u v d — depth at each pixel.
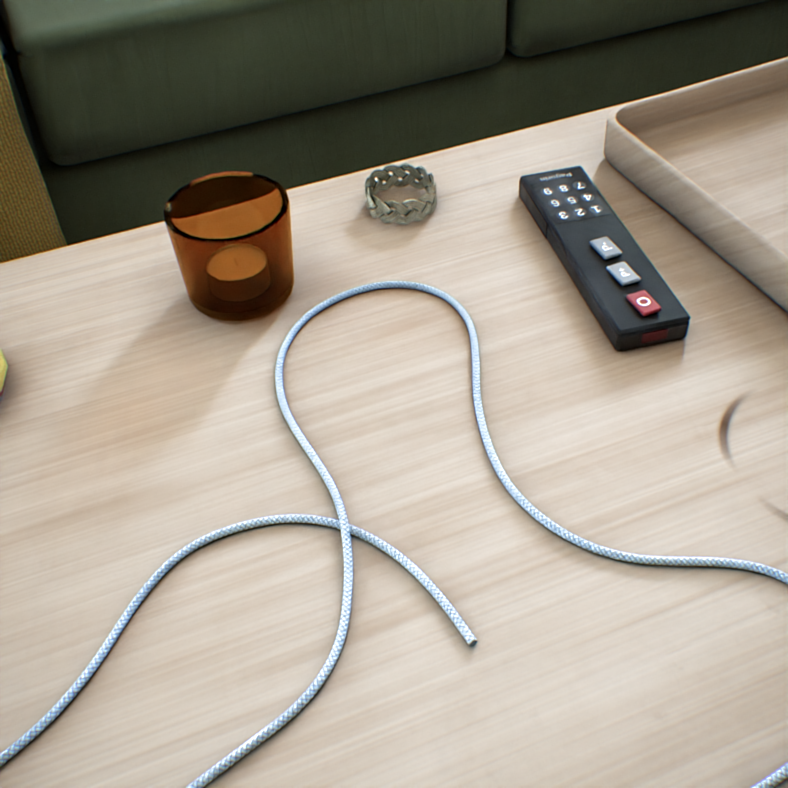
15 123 1.005
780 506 0.533
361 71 1.137
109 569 0.521
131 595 0.509
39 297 0.681
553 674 0.469
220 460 0.571
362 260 0.696
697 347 0.622
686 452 0.562
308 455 0.567
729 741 0.443
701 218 0.683
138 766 0.445
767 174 0.740
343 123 1.201
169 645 0.488
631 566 0.510
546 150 0.786
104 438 0.587
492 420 0.585
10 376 0.627
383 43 1.125
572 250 0.667
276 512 0.543
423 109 1.231
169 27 1.029
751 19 1.336
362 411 0.594
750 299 0.652
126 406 0.604
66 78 1.024
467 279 0.677
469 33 1.165
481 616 0.493
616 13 1.220
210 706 0.464
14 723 0.462
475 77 1.233
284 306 0.665
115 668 0.480
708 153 0.763
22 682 0.477
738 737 0.444
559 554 0.517
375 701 0.463
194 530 0.537
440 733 0.451
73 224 1.150
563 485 0.549
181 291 0.680
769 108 0.806
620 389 0.599
